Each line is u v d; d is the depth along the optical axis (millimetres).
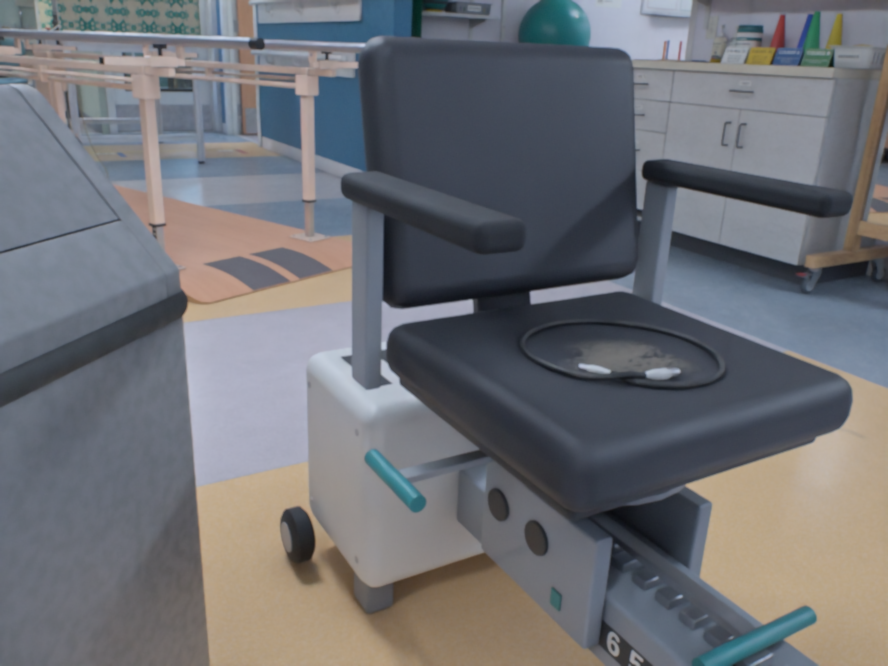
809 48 3240
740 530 1600
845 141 3232
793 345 2673
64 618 789
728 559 1505
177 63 2784
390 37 1000
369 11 4984
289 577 1403
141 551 900
